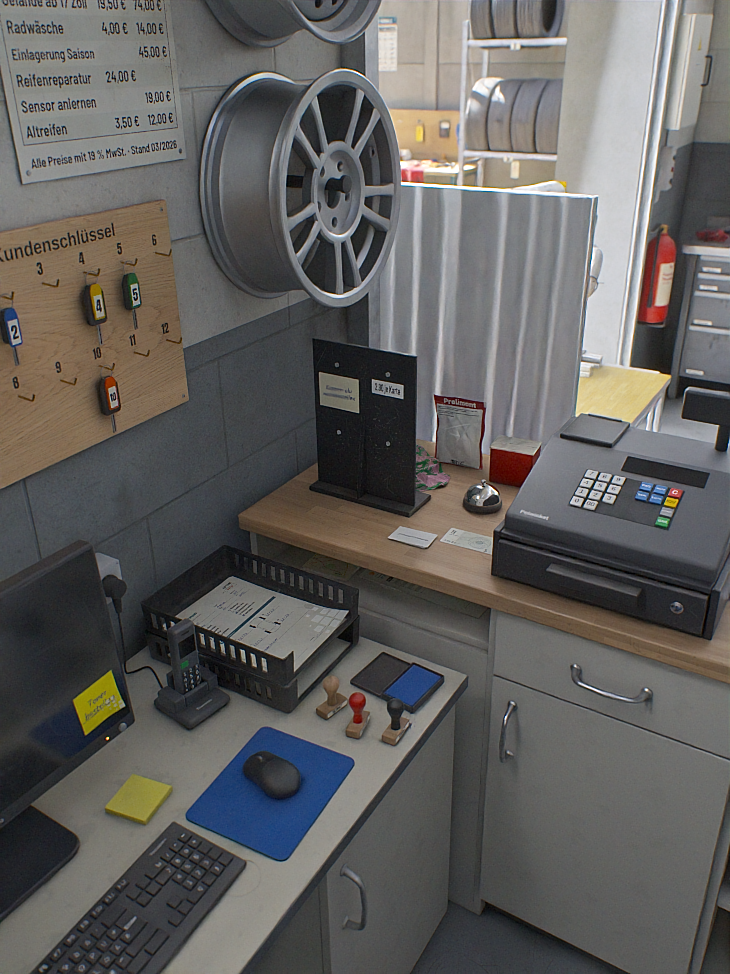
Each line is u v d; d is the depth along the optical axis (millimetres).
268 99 1611
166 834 1315
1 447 1361
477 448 2040
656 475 1595
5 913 1211
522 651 1632
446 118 7712
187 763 1471
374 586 1895
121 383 1547
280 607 1751
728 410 1612
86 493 1555
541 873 1843
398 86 7913
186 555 1837
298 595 1790
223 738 1522
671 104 3967
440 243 2184
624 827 1671
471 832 1935
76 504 1541
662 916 1710
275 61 1728
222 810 1375
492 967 1922
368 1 1661
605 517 1544
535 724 1687
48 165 1333
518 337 2160
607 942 1820
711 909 1662
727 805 1549
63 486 1506
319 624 1697
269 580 1824
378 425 1831
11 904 1221
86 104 1367
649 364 5164
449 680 1651
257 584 1830
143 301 1548
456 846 1981
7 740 1214
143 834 1341
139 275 1526
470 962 1933
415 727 1539
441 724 1665
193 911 1207
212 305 1729
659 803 1604
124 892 1228
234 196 1606
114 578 1569
